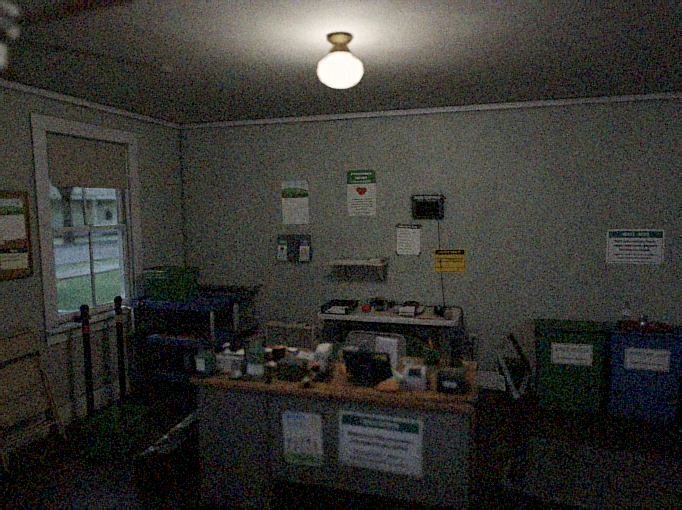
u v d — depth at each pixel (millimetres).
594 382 3906
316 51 2802
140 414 3495
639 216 4054
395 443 2440
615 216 4104
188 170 5208
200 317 5110
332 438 2536
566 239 4227
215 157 5103
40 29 2415
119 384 4140
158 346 4927
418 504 2785
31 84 3477
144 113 4586
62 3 1372
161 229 4940
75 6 1409
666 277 4040
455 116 4390
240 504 2720
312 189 4836
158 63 3003
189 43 2643
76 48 2707
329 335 4931
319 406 2540
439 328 4436
